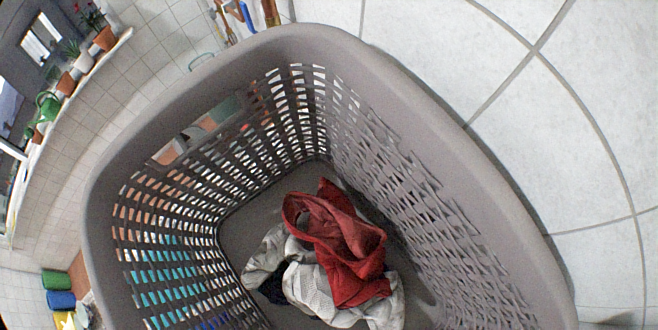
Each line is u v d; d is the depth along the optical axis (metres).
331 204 0.249
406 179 0.189
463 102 0.158
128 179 0.151
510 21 0.081
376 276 0.240
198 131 1.122
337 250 0.216
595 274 0.075
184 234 0.243
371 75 0.149
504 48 0.097
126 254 0.300
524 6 0.066
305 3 0.242
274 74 0.198
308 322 0.271
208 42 1.048
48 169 0.514
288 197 0.256
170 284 0.165
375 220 0.321
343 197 0.283
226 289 0.247
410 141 0.154
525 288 0.104
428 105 0.133
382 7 0.158
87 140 0.747
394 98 0.143
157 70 0.917
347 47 0.155
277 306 0.281
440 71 0.158
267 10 0.257
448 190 0.144
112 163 0.128
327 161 0.350
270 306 0.280
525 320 0.112
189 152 0.191
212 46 1.090
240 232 0.325
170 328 0.124
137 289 0.121
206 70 0.152
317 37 0.164
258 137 0.251
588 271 0.085
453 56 0.137
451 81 0.155
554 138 0.096
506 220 0.105
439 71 0.159
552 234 0.127
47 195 0.544
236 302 0.244
